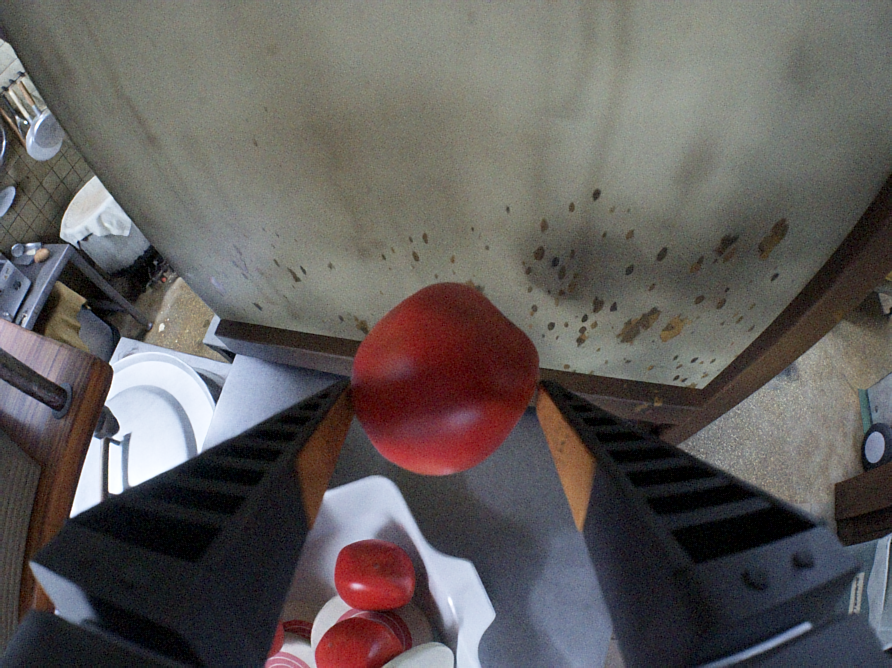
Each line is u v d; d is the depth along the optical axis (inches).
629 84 4.78
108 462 20.82
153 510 2.25
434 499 13.79
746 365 9.49
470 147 6.49
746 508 2.29
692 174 5.77
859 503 34.80
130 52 5.02
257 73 5.61
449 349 4.38
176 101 6.17
